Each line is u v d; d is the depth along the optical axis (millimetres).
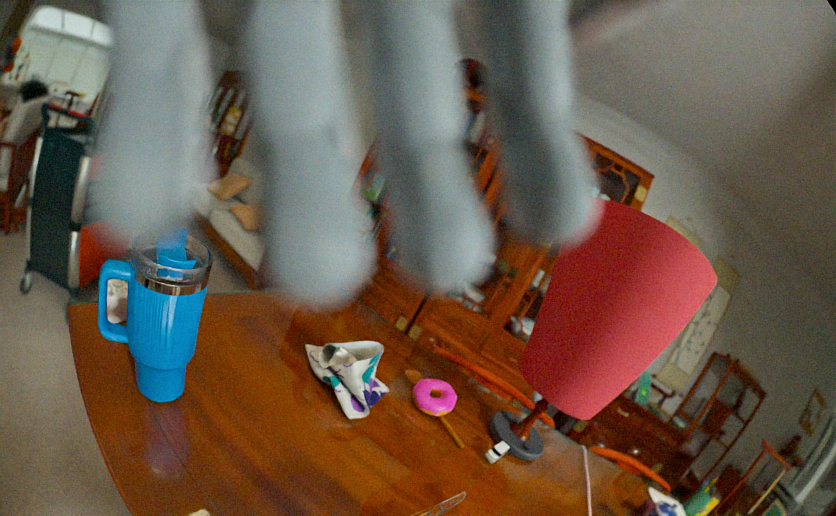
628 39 820
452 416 618
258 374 450
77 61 2316
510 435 585
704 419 1116
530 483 474
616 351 412
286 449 341
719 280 1238
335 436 413
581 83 1439
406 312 1827
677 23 504
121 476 151
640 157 1508
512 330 1698
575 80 1450
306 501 277
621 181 1505
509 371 1571
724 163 977
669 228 335
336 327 757
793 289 815
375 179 1969
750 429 942
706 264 312
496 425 605
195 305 261
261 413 377
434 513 338
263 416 374
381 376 647
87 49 2383
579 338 458
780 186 605
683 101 898
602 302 427
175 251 263
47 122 443
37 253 609
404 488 368
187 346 271
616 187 1583
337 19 1961
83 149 596
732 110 627
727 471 945
